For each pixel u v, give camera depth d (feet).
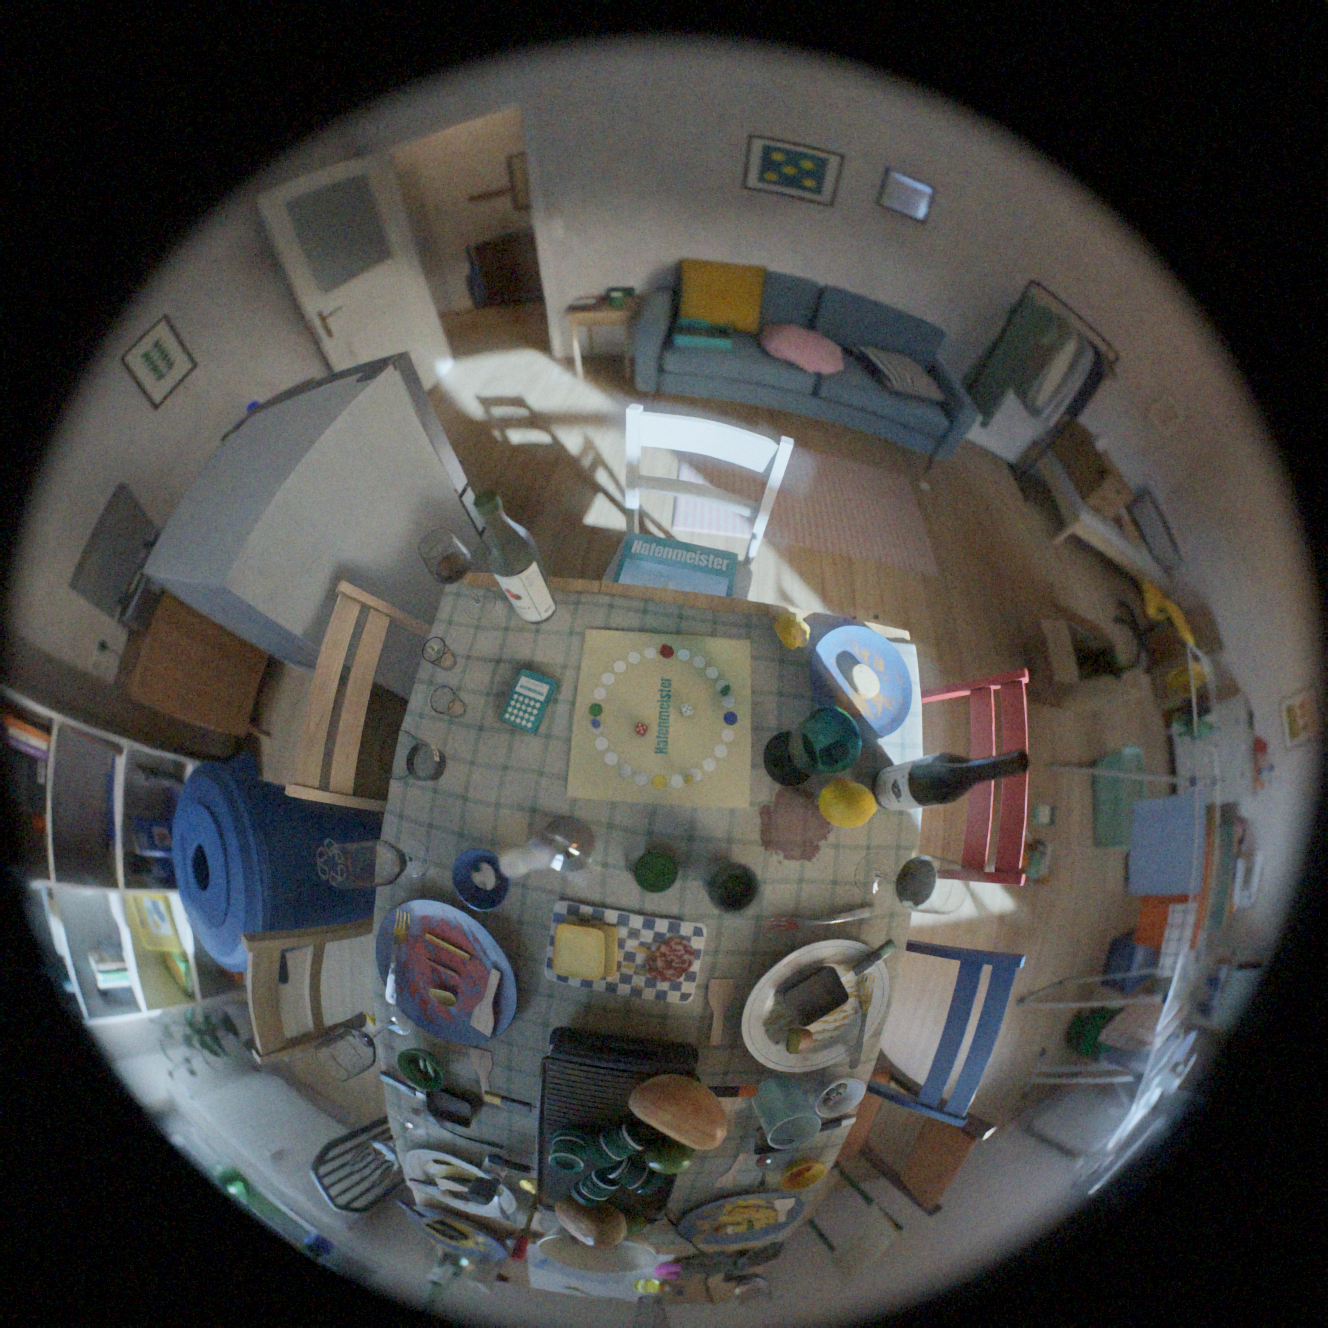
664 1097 1.004
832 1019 1.534
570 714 2.030
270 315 2.038
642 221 3.698
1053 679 3.977
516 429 6.097
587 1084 1.194
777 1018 1.548
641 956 1.665
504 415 6.262
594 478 5.658
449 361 7.033
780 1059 1.434
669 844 1.852
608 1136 1.013
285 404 1.950
